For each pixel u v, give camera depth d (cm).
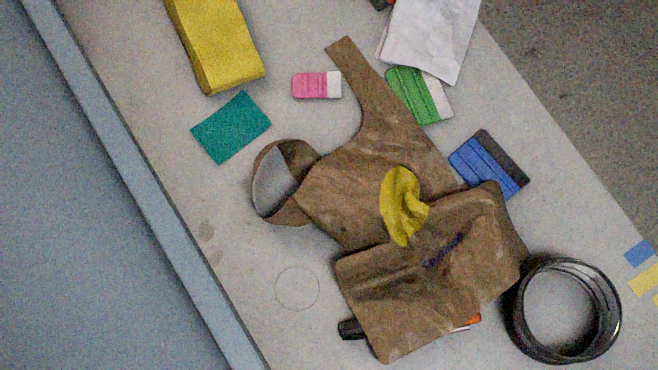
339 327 101.0
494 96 111.8
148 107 111.4
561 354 101.7
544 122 110.7
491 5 216.2
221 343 20.1
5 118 23.5
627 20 214.8
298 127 110.6
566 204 107.4
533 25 214.5
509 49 212.5
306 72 112.9
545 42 213.0
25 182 22.9
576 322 102.9
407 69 112.2
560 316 103.1
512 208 107.2
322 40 114.3
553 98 208.4
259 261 105.2
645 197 200.7
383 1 115.0
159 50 113.9
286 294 103.9
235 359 20.0
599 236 106.1
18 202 22.8
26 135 23.3
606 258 105.2
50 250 22.4
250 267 105.0
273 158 109.3
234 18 112.4
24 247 22.4
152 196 21.3
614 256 105.3
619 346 102.0
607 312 99.3
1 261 22.3
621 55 211.9
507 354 101.7
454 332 100.6
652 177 202.2
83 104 22.0
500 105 111.4
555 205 107.3
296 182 108.3
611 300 97.6
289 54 113.7
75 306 21.9
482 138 109.0
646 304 103.5
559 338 102.3
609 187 201.5
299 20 115.3
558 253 105.4
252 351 20.1
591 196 107.7
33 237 22.5
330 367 101.3
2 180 22.9
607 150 204.3
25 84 23.8
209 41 111.3
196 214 107.0
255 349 20.3
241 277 104.6
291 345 102.1
